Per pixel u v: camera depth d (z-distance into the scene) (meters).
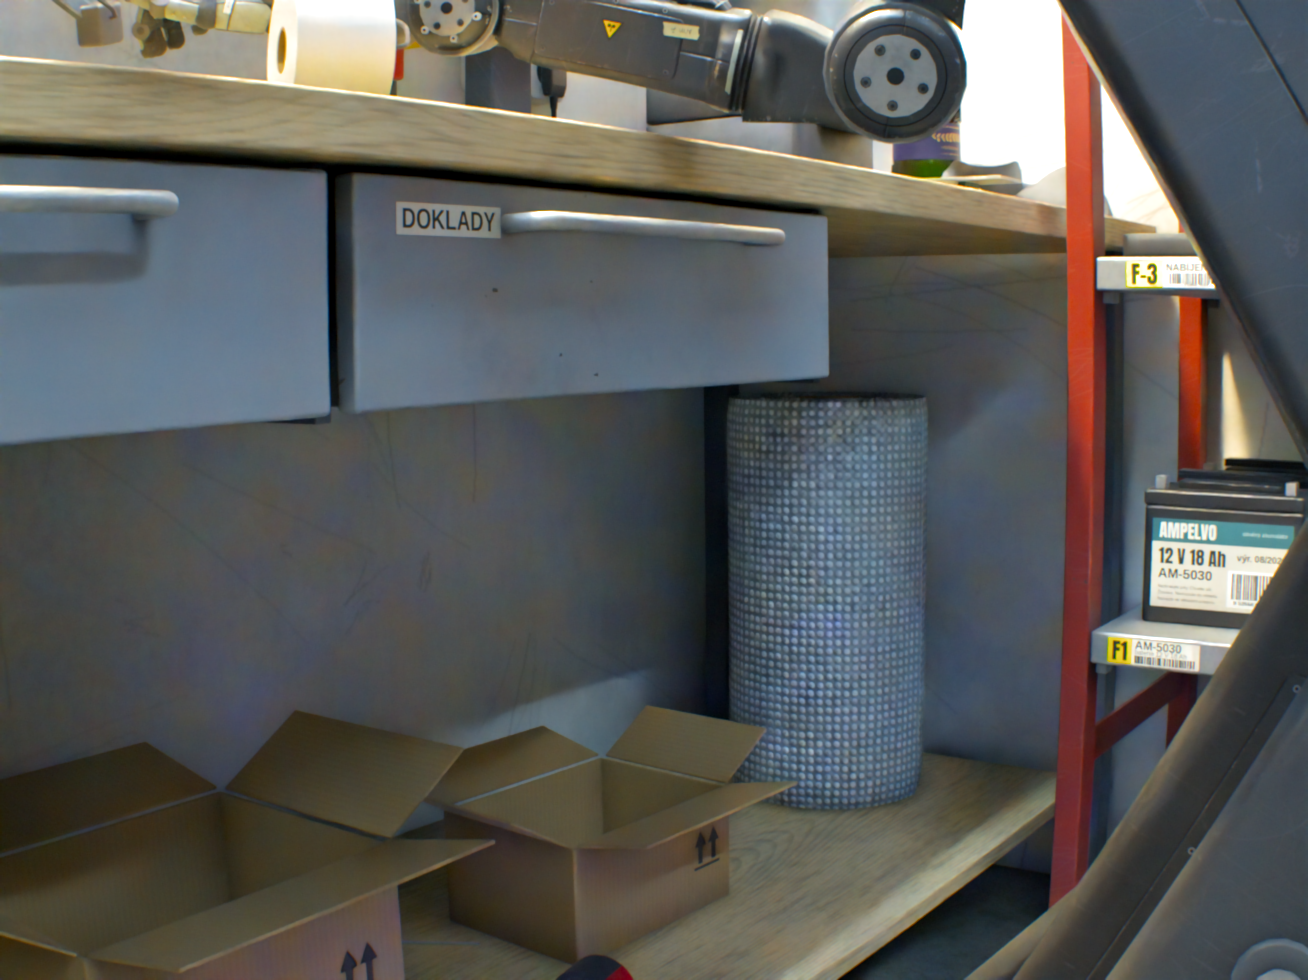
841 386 2.168
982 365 2.034
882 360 2.125
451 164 0.813
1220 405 1.841
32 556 1.351
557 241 0.907
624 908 1.405
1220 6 0.494
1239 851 0.487
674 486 2.223
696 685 2.300
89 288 0.638
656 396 2.174
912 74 0.898
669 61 0.934
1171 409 1.881
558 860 1.357
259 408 0.726
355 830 1.725
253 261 0.717
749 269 1.084
